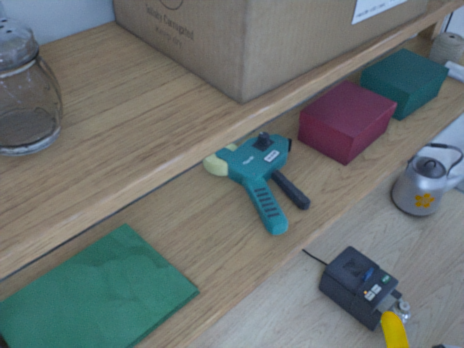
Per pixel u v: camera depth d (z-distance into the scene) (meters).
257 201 0.809
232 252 0.761
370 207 1.476
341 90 0.982
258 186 0.829
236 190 0.864
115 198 0.383
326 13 0.485
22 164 0.400
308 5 0.457
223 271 0.734
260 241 0.780
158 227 0.793
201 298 0.698
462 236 1.404
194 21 0.466
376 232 1.403
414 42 1.308
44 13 0.559
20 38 0.355
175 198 0.843
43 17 0.561
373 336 1.160
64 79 0.497
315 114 0.917
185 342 0.650
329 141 0.917
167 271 0.717
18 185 0.382
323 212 0.832
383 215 1.454
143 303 0.676
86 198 0.374
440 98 1.109
